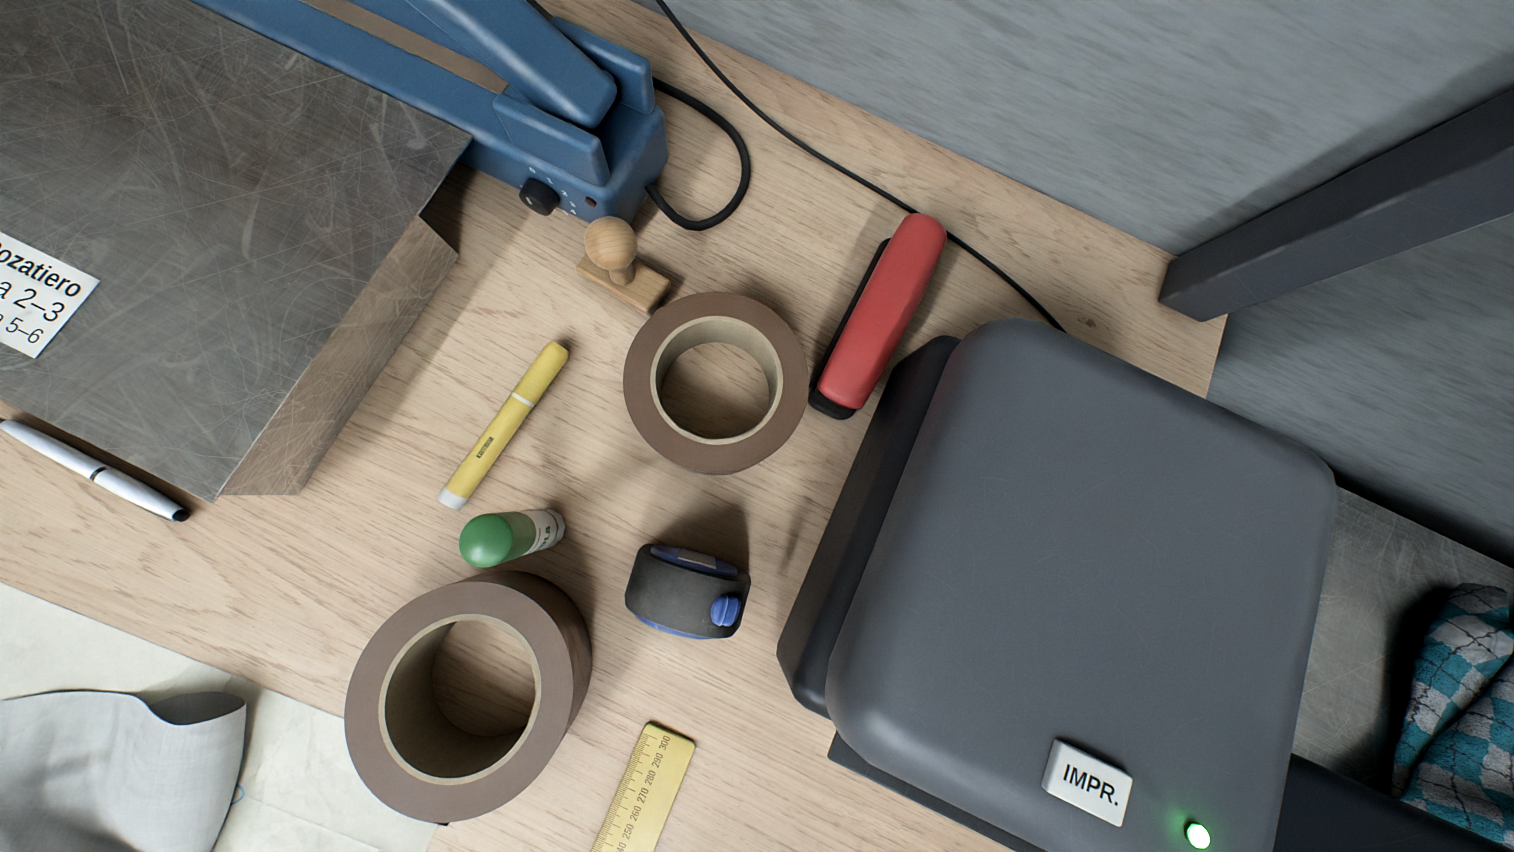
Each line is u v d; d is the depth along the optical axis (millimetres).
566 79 290
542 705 274
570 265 377
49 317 281
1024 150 399
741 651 332
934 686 197
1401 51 255
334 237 303
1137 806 194
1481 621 450
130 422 274
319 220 305
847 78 410
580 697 299
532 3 390
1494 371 394
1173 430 227
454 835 299
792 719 327
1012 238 412
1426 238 278
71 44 315
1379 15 247
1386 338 410
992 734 195
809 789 319
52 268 286
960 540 211
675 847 307
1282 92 292
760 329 328
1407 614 478
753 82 422
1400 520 497
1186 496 221
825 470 361
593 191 326
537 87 286
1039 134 381
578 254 379
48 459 323
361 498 333
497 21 270
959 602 204
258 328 289
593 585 333
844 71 406
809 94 424
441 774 267
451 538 332
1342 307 402
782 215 400
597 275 359
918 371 302
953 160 423
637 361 317
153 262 292
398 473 338
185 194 301
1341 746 448
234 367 284
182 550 318
